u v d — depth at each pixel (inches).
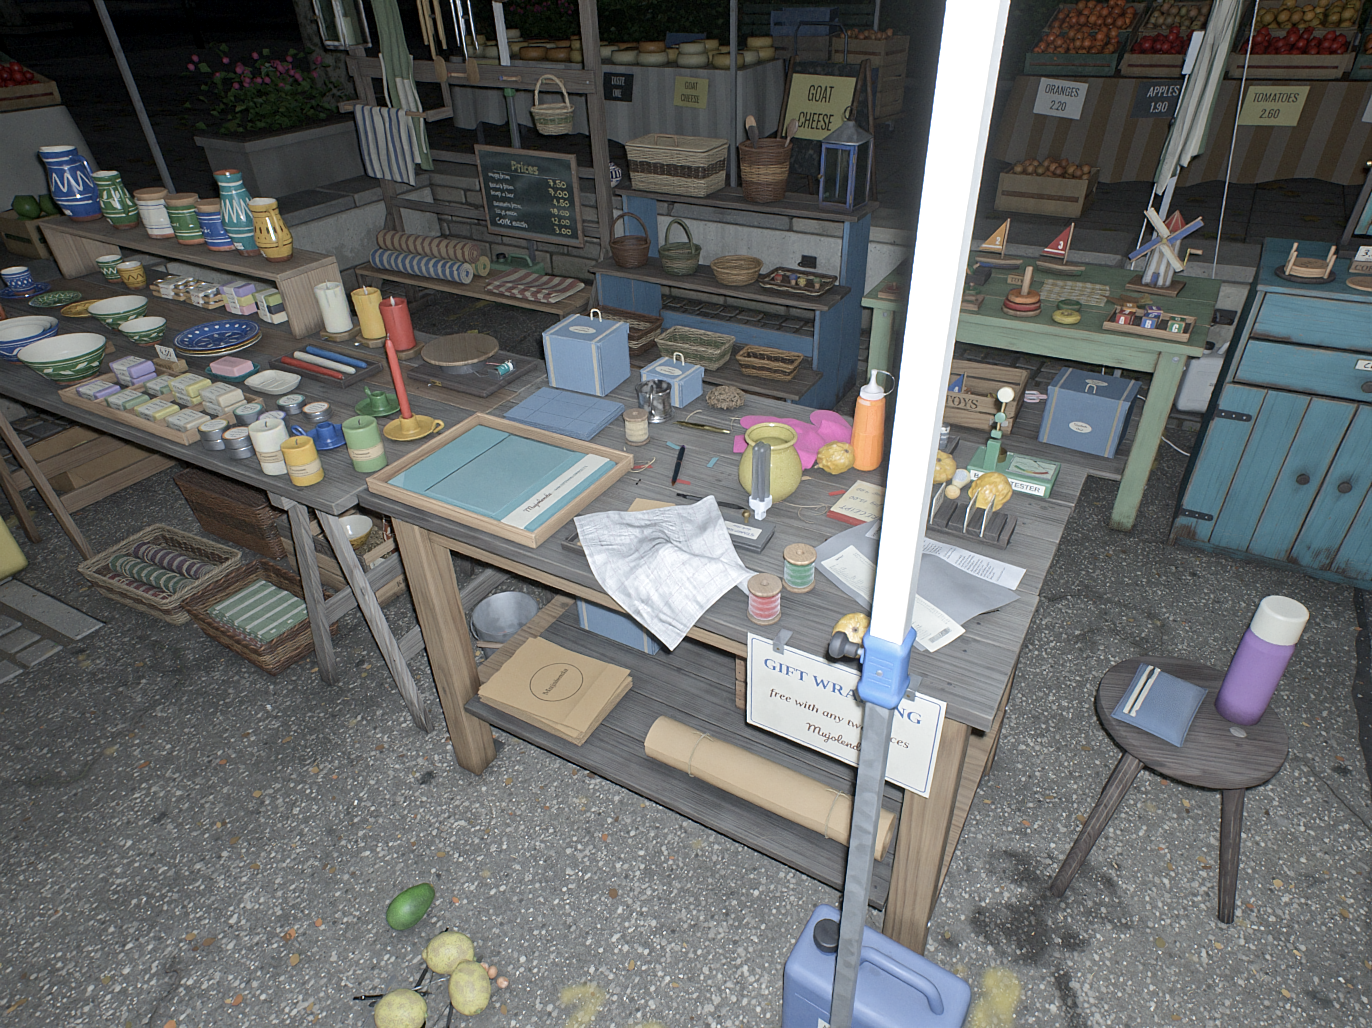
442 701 77.41
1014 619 50.68
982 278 112.80
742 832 64.69
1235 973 65.02
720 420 72.54
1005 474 61.54
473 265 162.16
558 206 151.98
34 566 111.80
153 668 95.35
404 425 74.48
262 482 69.90
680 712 74.81
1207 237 209.10
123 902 72.37
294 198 188.29
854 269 133.30
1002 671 47.16
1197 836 74.42
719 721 73.81
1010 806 77.18
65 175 105.00
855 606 52.00
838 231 162.35
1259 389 94.08
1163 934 67.46
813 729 51.71
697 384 75.65
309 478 68.29
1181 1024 62.16
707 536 57.33
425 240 162.13
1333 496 95.85
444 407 79.54
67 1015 65.15
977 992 64.07
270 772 82.84
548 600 101.22
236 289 98.92
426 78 152.53
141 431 77.04
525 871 73.14
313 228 183.42
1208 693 63.51
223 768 83.47
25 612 104.47
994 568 54.71
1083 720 85.23
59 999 66.14
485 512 60.49
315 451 68.25
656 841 75.12
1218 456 99.51
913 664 47.77
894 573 30.65
